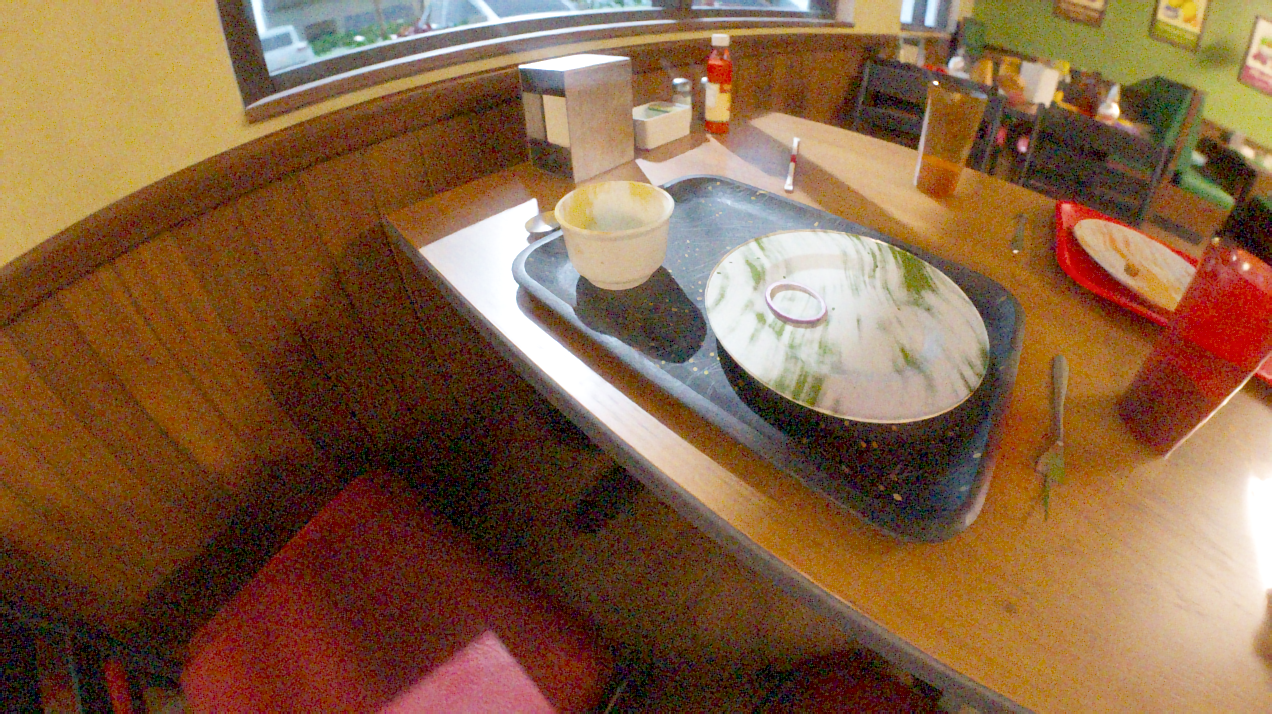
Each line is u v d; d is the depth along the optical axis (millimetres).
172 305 364
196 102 323
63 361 251
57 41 169
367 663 296
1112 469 213
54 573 222
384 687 281
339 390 602
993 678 133
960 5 2870
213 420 439
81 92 211
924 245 452
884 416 244
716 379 297
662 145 698
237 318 441
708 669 653
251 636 281
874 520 195
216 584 468
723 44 662
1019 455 235
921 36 2173
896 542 200
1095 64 2792
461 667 313
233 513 485
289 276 486
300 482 580
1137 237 451
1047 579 167
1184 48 2124
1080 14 2685
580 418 285
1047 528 191
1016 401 272
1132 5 2315
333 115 449
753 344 299
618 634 707
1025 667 133
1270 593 103
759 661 661
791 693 316
